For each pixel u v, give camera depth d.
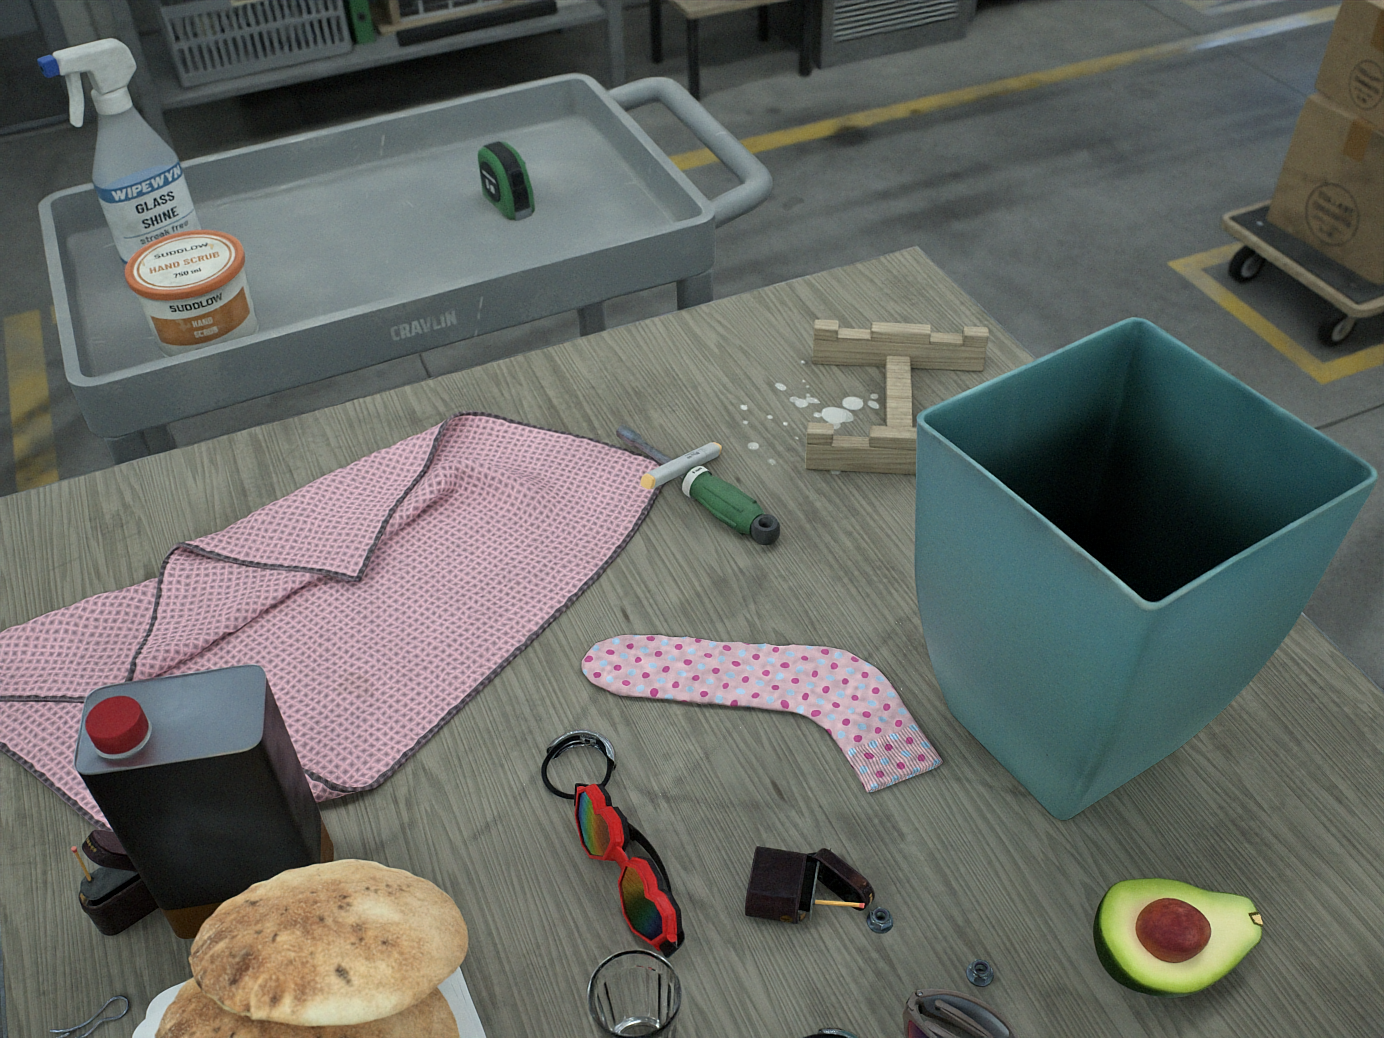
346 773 0.962
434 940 0.709
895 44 3.641
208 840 0.800
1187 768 0.951
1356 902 0.869
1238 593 0.745
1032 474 0.919
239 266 1.333
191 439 2.508
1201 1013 0.817
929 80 3.536
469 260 1.497
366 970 0.674
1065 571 0.738
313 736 0.987
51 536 1.159
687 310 1.386
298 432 1.255
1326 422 2.463
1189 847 0.903
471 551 1.127
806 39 3.490
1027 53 3.648
